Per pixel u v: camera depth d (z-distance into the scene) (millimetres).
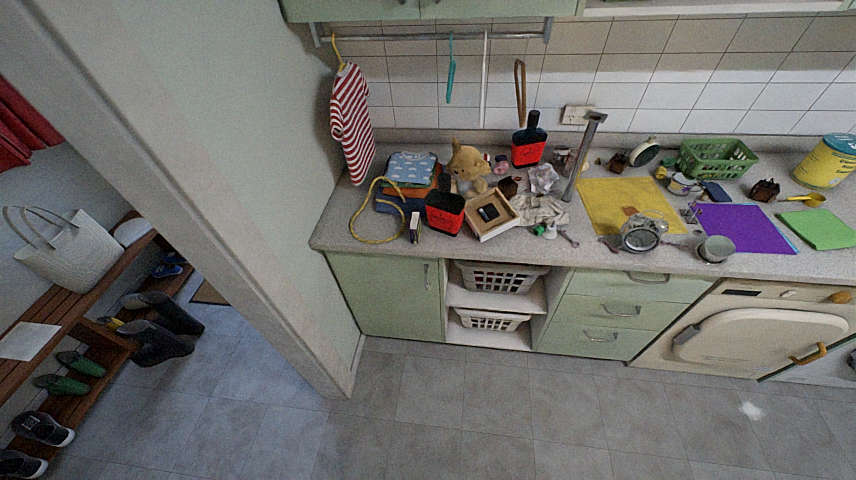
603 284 1181
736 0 794
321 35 1006
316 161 1190
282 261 1010
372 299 1483
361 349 1821
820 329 1167
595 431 1521
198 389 1747
